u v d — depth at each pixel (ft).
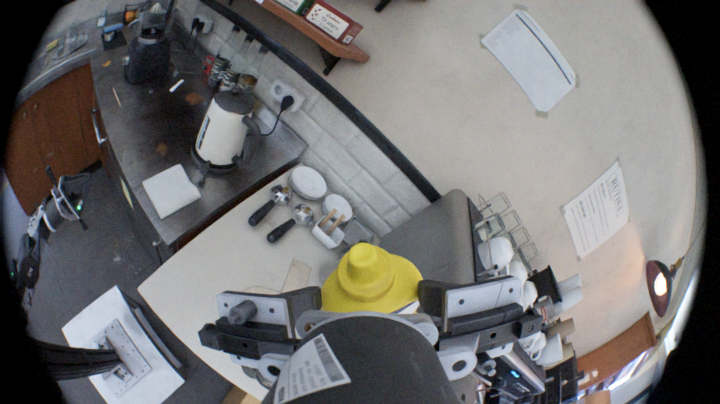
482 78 1.690
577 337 2.518
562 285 1.811
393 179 2.615
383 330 0.188
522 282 1.330
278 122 2.699
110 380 0.677
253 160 2.320
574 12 0.763
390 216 2.878
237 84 2.277
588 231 1.777
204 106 2.213
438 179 2.394
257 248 1.902
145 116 1.560
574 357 2.291
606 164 1.354
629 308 1.572
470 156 2.125
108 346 0.901
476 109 1.869
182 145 1.779
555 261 2.186
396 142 2.373
